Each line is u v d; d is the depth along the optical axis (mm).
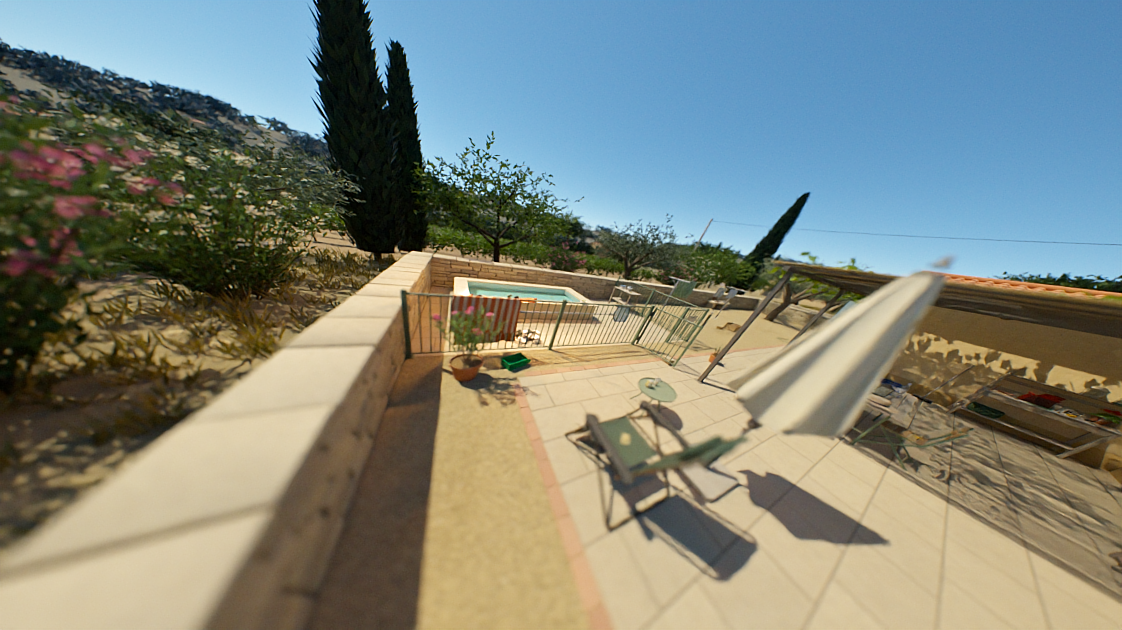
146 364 1921
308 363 1284
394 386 2236
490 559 1218
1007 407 4229
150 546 578
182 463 748
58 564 542
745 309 13175
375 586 1055
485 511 1416
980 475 2797
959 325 4656
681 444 1623
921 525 1957
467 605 1058
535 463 1777
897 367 5286
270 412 987
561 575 1216
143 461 733
